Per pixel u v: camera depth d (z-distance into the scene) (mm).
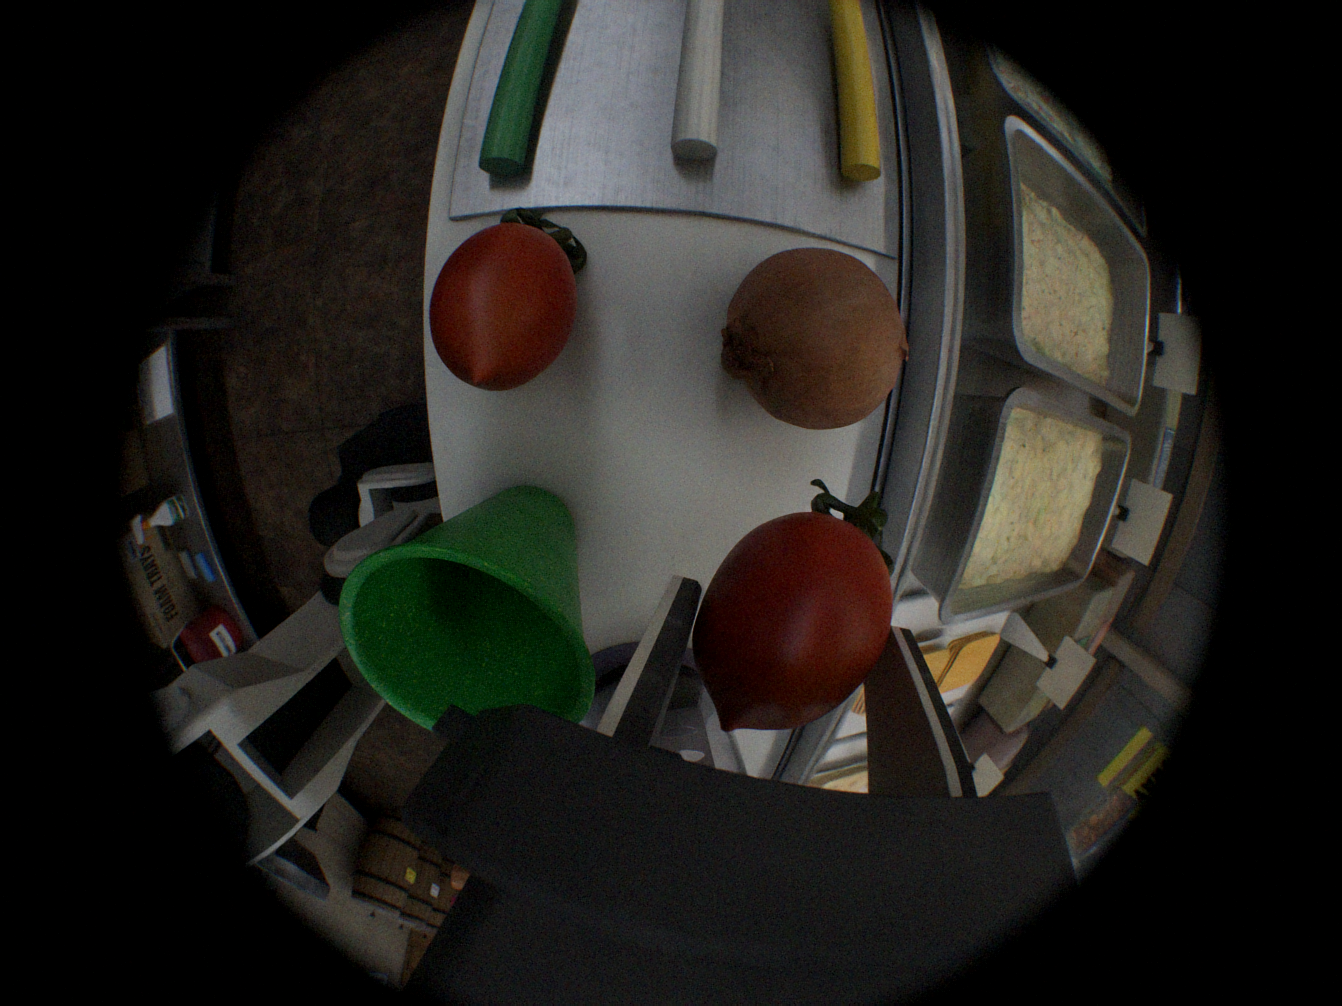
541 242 100
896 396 186
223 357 638
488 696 121
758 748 291
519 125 99
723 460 188
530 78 89
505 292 93
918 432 170
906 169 135
